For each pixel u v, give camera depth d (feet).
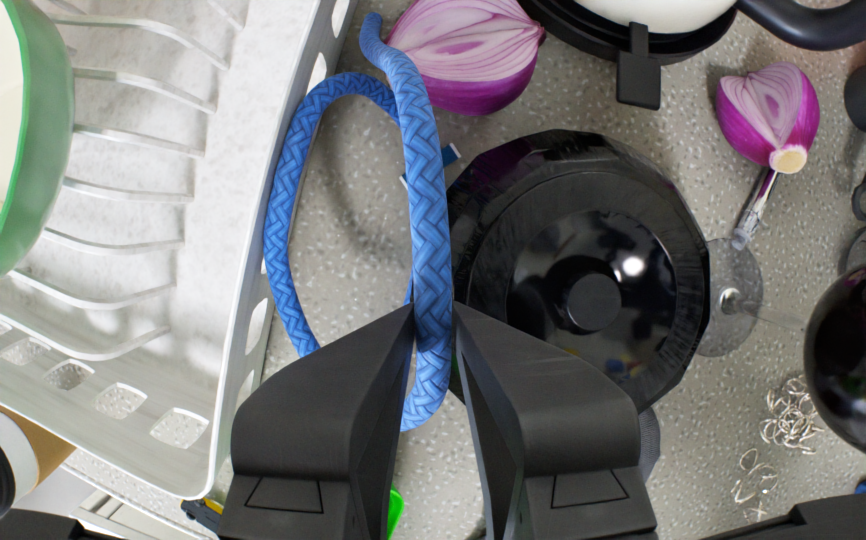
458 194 0.671
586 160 0.600
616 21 0.746
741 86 0.775
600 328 0.615
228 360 0.596
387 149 0.883
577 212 0.594
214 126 0.872
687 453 0.940
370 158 0.885
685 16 0.664
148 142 0.667
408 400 0.505
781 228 0.885
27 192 0.429
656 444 0.903
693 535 0.965
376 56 0.601
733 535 0.189
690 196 0.883
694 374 0.920
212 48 0.855
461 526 0.961
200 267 0.901
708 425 0.933
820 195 0.874
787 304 0.902
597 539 0.194
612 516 0.201
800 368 0.918
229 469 0.955
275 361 0.927
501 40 0.719
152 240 0.896
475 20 0.709
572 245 0.623
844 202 0.874
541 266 0.624
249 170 0.880
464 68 0.691
